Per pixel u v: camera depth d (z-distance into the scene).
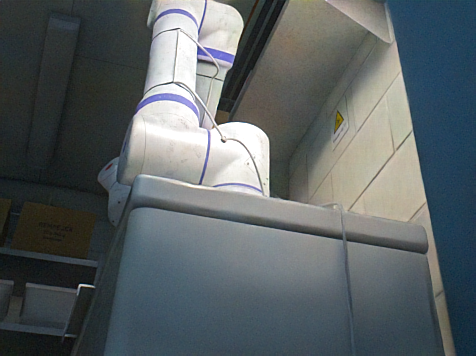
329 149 2.138
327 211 1.193
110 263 1.196
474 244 0.450
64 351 3.308
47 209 3.646
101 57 3.451
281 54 2.130
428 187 0.527
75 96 3.661
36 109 3.597
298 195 2.316
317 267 1.105
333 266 1.117
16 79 3.557
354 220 1.199
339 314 1.059
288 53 2.128
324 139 2.206
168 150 1.416
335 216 1.191
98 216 4.213
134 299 0.965
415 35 0.619
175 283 1.003
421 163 0.548
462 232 0.467
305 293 1.065
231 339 0.972
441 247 0.488
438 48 0.570
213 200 1.128
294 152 2.483
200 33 1.974
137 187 1.097
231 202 1.137
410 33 0.631
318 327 1.032
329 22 2.037
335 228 1.173
